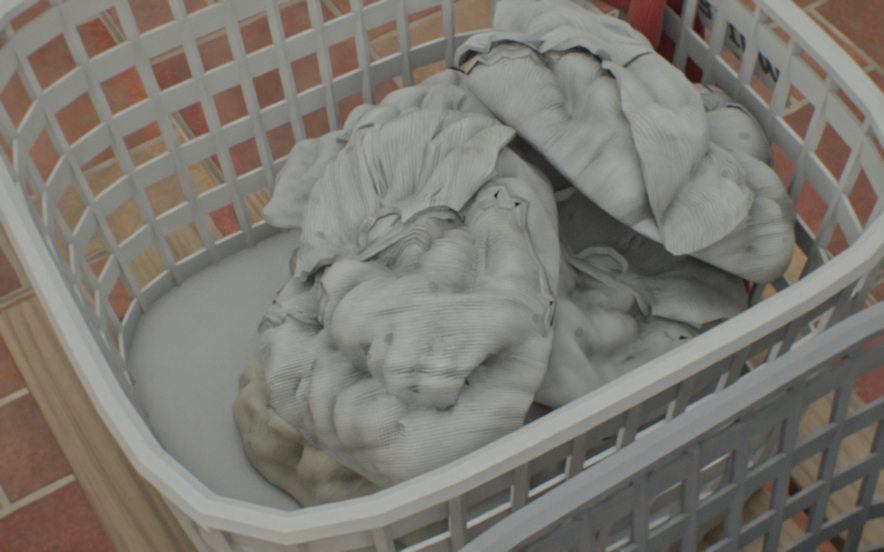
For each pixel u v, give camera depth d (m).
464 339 0.701
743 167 0.788
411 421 0.693
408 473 0.687
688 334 0.801
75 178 0.887
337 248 0.760
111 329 0.953
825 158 1.534
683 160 0.754
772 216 0.780
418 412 0.701
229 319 0.981
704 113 0.769
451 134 0.762
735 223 0.757
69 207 1.536
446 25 0.976
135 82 1.646
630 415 0.645
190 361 0.961
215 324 0.979
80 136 1.598
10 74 0.810
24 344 0.982
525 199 0.742
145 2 1.729
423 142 0.768
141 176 0.928
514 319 0.713
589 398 0.619
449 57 0.994
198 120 1.605
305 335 0.738
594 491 0.594
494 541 0.579
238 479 0.905
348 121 0.912
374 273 0.738
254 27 1.693
